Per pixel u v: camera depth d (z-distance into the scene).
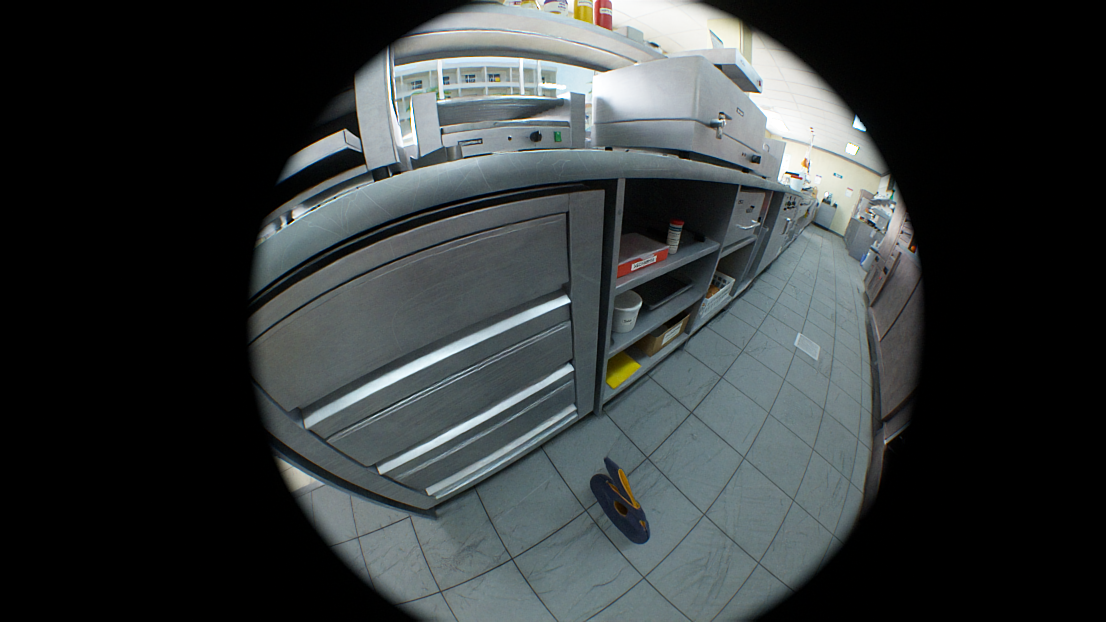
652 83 0.344
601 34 0.408
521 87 1.620
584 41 0.486
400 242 0.198
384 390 0.267
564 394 0.612
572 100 0.462
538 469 0.737
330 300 0.170
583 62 0.681
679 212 0.838
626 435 0.841
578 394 0.655
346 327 0.197
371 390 0.255
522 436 0.624
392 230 0.206
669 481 0.695
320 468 0.226
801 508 0.511
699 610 0.334
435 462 0.422
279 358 0.135
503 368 0.411
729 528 0.535
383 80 0.120
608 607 0.383
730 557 0.455
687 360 1.133
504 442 0.557
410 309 0.247
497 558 0.490
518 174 0.219
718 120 0.342
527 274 0.336
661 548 0.521
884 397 0.629
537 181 0.237
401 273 0.219
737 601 0.323
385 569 0.351
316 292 0.152
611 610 0.374
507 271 0.312
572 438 0.833
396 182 0.149
